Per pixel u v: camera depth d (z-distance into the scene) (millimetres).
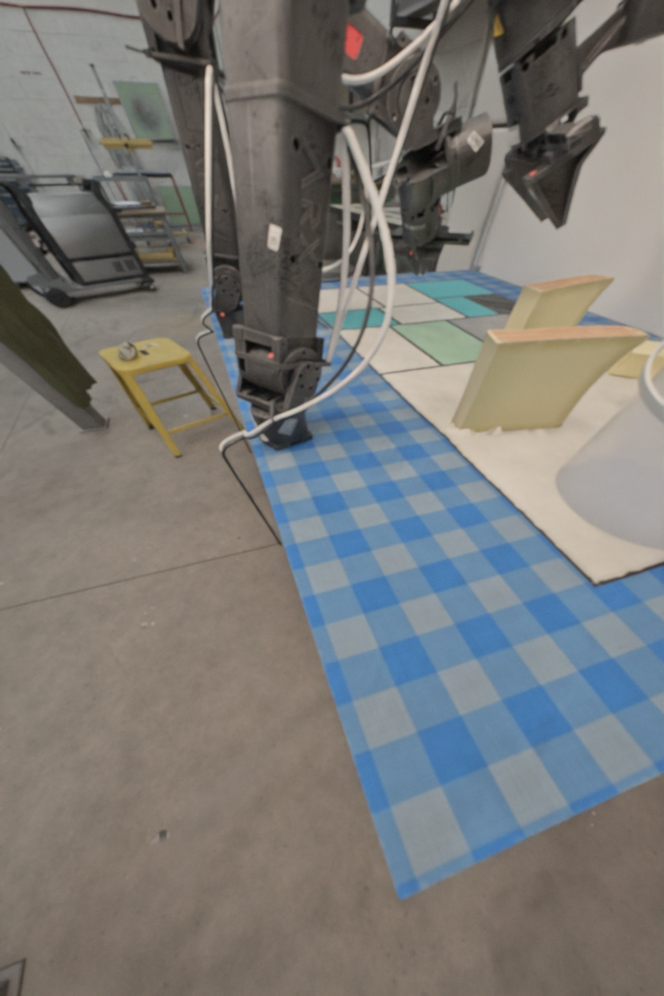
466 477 335
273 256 210
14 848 601
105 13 4028
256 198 192
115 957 520
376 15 1772
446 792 168
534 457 357
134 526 1124
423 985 505
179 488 1254
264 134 168
